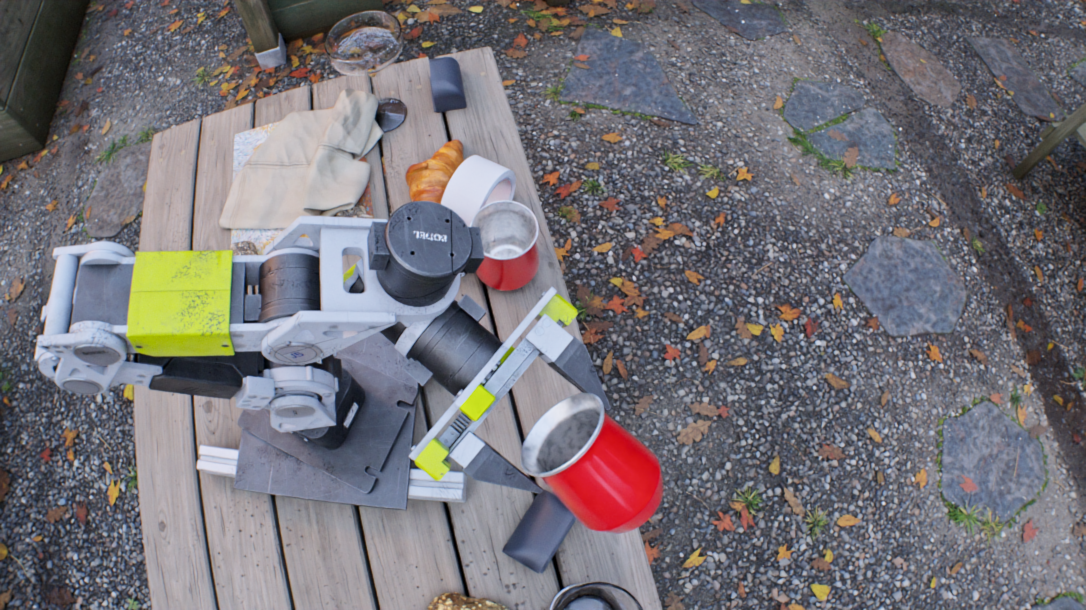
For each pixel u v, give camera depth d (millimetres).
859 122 1959
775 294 1678
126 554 1334
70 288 349
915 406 1533
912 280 1694
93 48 2197
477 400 429
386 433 638
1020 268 1730
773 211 1791
